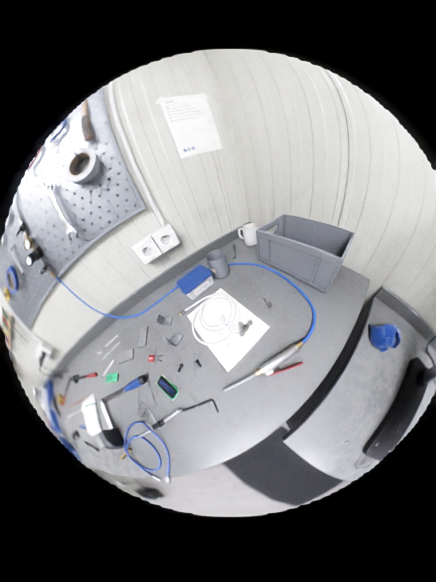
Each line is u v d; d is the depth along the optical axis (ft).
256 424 0.578
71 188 0.511
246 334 1.071
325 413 0.561
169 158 1.064
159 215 1.345
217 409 0.691
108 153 0.590
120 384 0.888
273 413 0.608
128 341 1.276
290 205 1.470
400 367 0.429
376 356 0.660
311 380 0.688
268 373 0.777
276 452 1.403
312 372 0.724
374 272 0.965
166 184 1.235
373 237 0.817
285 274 1.446
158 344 1.182
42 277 0.567
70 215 0.649
